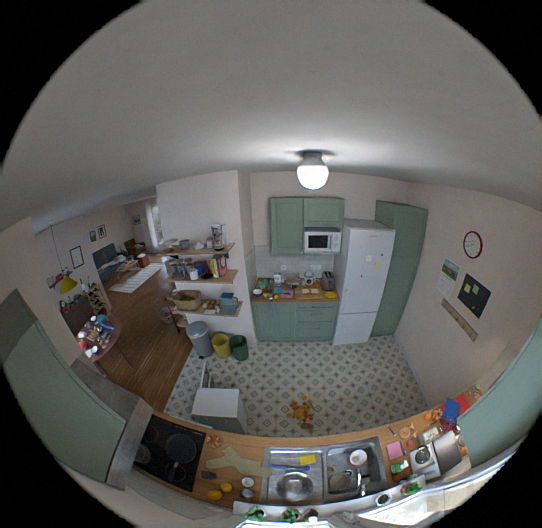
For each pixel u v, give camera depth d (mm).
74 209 1117
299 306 2472
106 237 5183
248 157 1055
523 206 426
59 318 546
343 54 121
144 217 6454
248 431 1492
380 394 1791
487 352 786
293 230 2301
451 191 1351
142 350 2411
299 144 742
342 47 105
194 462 611
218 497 383
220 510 262
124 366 2001
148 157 560
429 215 1835
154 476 391
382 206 2194
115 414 285
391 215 1980
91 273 2753
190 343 2733
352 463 691
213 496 378
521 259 520
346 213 2494
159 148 492
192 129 402
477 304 1046
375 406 1649
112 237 5536
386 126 375
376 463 591
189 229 2009
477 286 1068
